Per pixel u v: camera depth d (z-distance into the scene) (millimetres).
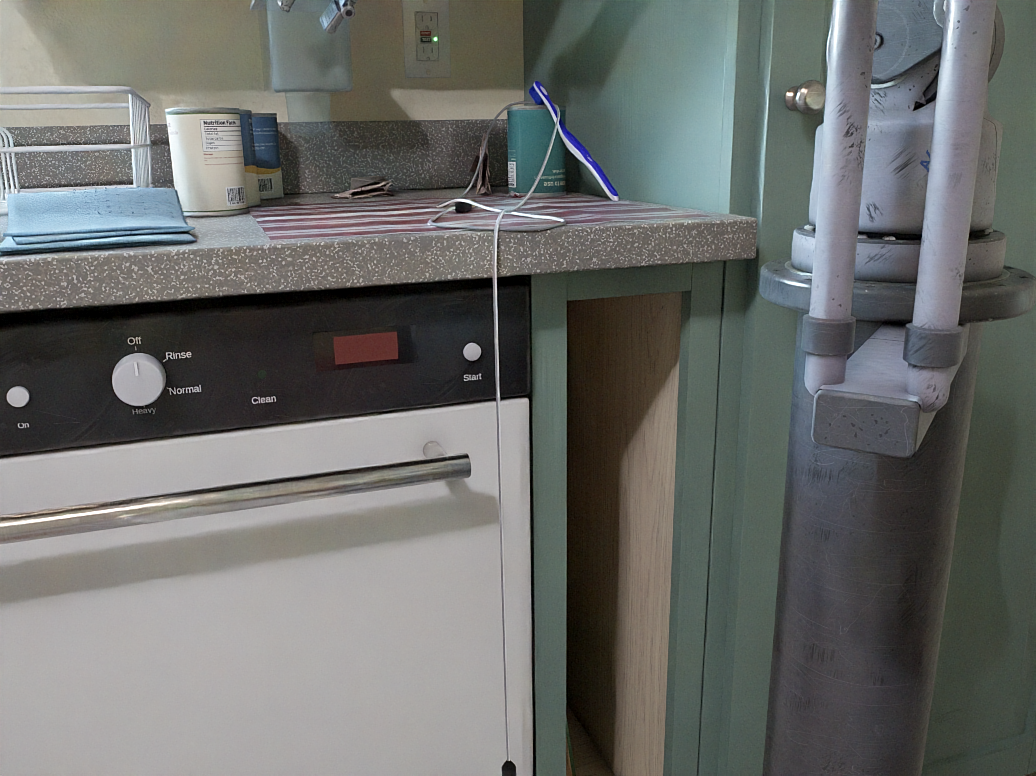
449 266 729
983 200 526
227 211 931
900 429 377
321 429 773
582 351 1193
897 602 587
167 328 706
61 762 773
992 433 1038
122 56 1165
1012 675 1168
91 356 692
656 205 969
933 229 362
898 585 584
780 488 951
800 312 597
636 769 1170
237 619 793
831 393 391
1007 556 1103
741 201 866
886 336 492
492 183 1355
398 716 875
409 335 773
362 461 794
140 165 886
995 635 1135
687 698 1010
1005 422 1041
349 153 1274
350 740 864
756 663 1006
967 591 1095
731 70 834
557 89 1230
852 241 384
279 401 751
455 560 851
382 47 1271
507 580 876
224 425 741
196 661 790
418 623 855
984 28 337
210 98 1214
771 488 947
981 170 519
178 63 1189
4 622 726
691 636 988
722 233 806
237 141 931
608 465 1151
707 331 892
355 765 873
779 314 892
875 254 526
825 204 383
